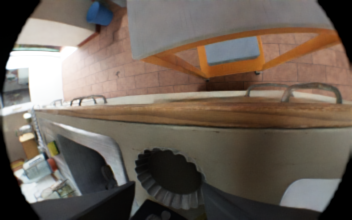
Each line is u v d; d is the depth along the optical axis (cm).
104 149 19.0
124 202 6.0
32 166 43.9
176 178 14.4
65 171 40.7
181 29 14.2
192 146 12.7
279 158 9.5
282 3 8.8
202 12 12.8
